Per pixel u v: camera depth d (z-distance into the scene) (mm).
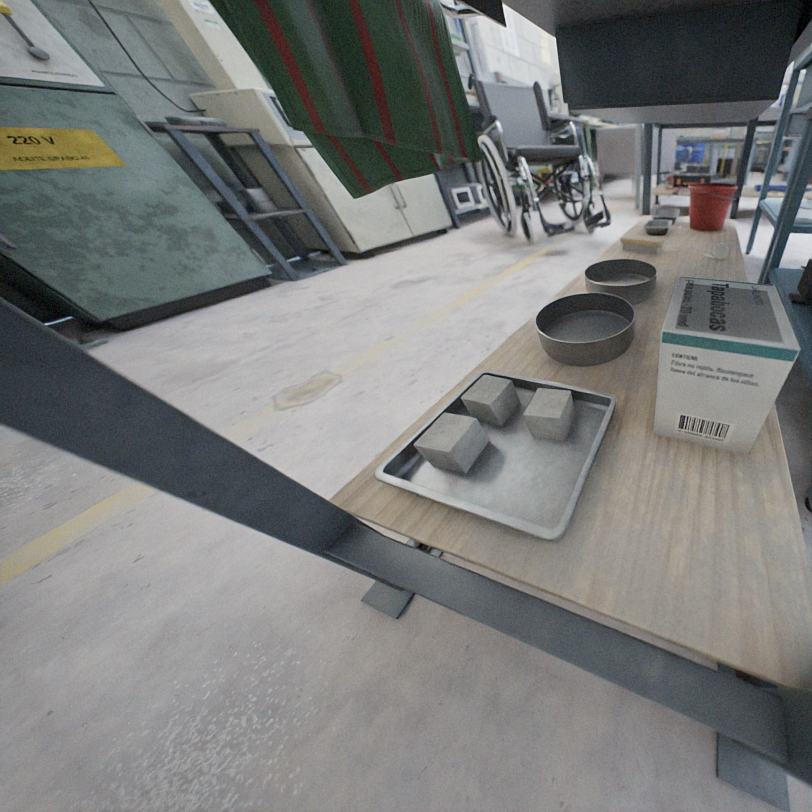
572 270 1446
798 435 604
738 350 259
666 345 279
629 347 546
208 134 1242
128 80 1119
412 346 898
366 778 279
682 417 341
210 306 1152
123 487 527
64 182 846
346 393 726
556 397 366
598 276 811
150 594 398
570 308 628
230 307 1142
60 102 824
